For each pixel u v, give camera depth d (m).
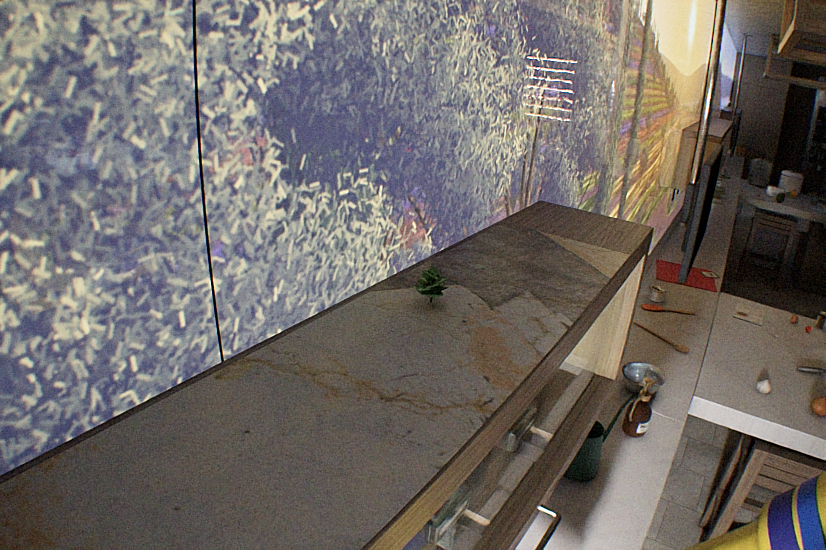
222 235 0.430
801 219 4.956
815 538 0.339
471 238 0.793
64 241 0.315
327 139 0.503
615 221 0.921
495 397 0.430
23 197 0.283
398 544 0.323
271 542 0.284
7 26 0.243
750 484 1.672
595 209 1.433
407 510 0.319
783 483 1.602
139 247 0.366
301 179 0.489
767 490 2.392
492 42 0.715
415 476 0.344
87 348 0.348
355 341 0.503
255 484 0.326
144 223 0.365
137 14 0.310
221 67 0.381
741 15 3.539
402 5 0.535
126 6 0.302
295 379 0.440
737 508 1.726
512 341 0.516
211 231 0.419
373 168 0.575
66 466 0.316
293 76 0.444
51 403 0.330
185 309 0.417
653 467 1.383
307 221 0.512
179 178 0.380
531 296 0.613
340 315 0.549
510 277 0.662
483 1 0.666
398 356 0.483
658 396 1.704
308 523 0.300
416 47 0.576
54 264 0.312
